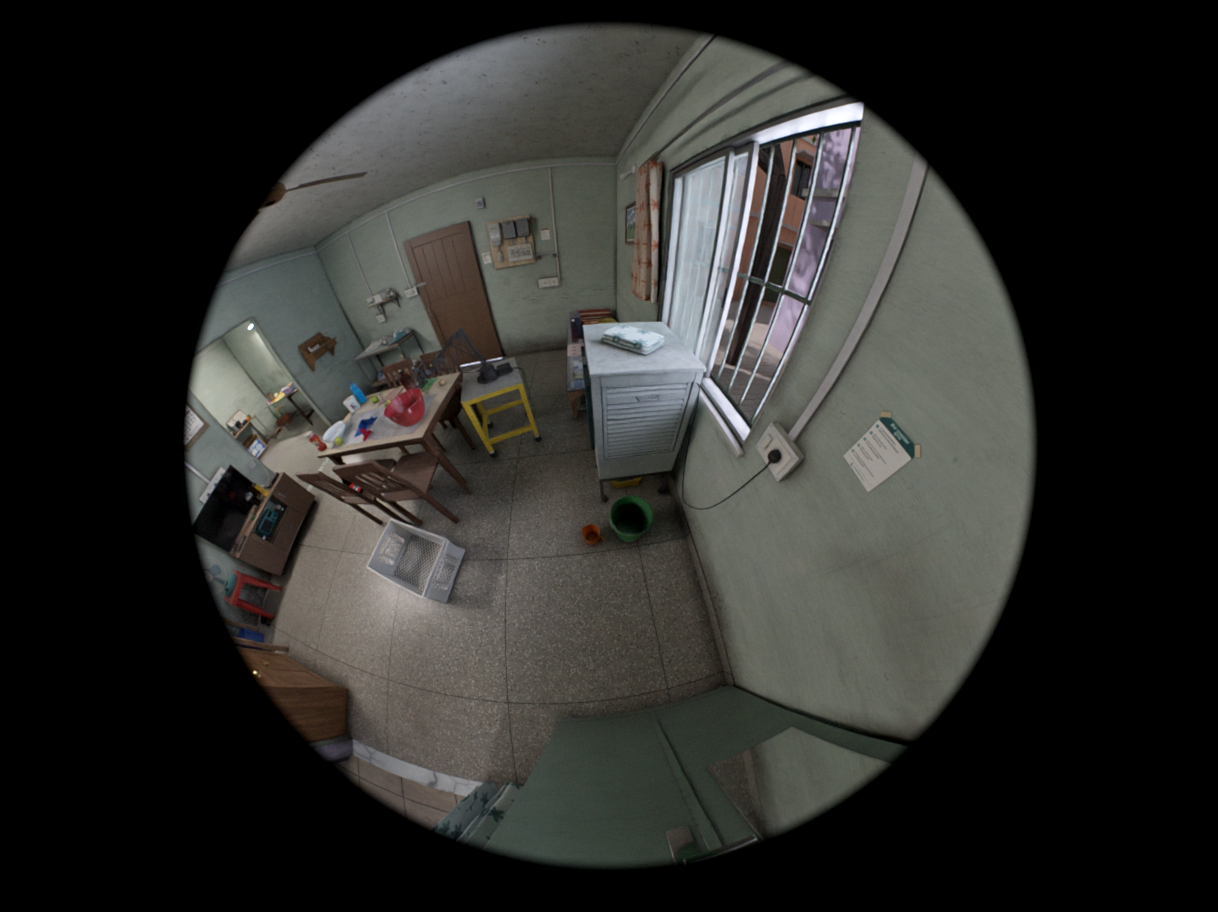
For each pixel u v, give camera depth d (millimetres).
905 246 142
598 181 1716
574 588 1248
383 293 1985
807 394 483
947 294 109
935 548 167
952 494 150
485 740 589
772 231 1664
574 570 1324
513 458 1935
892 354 242
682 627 1076
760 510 723
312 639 643
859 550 336
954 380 137
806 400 490
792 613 520
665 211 978
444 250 1933
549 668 924
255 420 1849
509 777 456
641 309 1857
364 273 1738
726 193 537
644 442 1203
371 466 816
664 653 982
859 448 348
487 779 422
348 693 514
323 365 1767
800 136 215
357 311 2057
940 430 173
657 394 963
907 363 217
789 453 540
